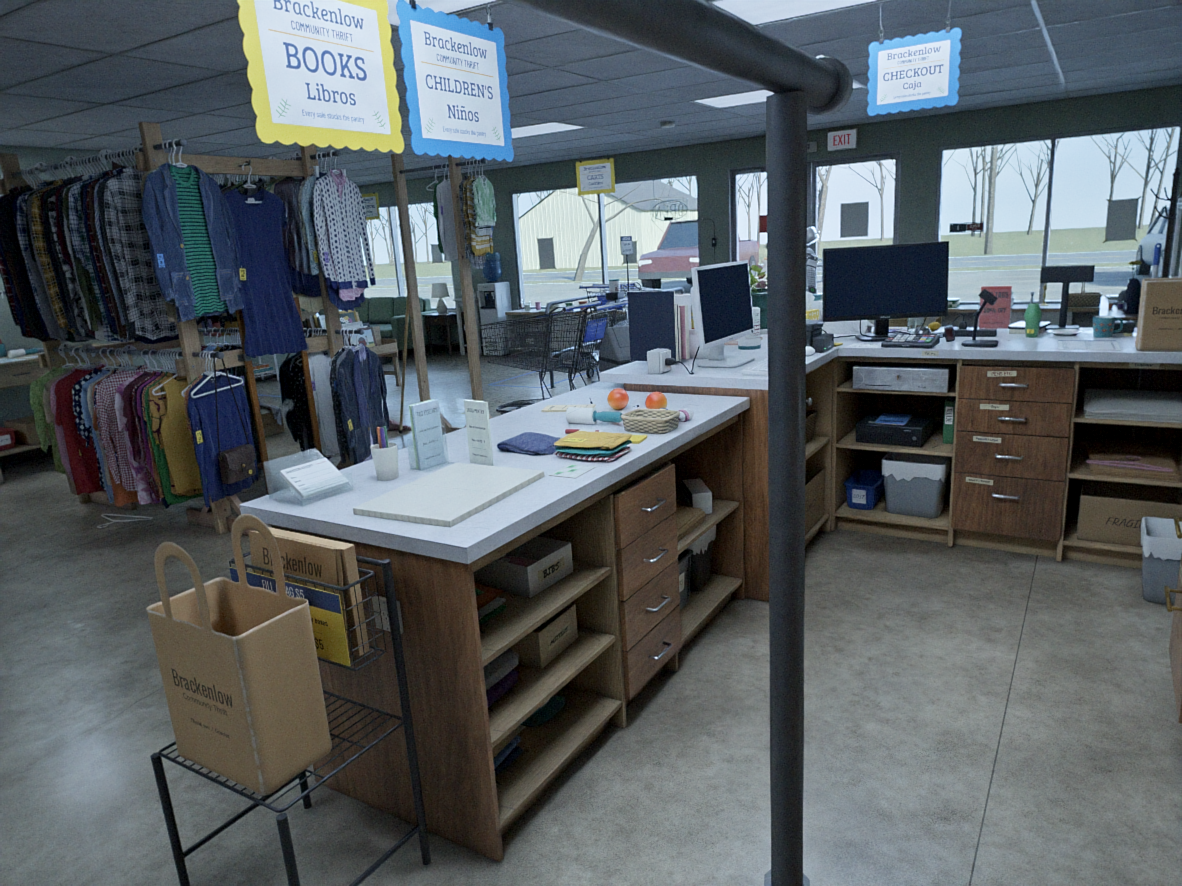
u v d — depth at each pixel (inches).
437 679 76.04
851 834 79.11
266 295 180.69
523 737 91.23
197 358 169.03
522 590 86.62
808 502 145.40
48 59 149.94
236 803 89.18
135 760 98.08
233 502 174.84
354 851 80.93
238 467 168.46
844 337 158.82
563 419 114.30
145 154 157.42
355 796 88.15
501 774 85.10
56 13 123.53
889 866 74.91
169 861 81.13
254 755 63.97
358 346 197.03
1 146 244.40
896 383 143.33
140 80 171.33
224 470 166.74
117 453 180.55
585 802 85.92
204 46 147.50
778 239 19.25
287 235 191.41
